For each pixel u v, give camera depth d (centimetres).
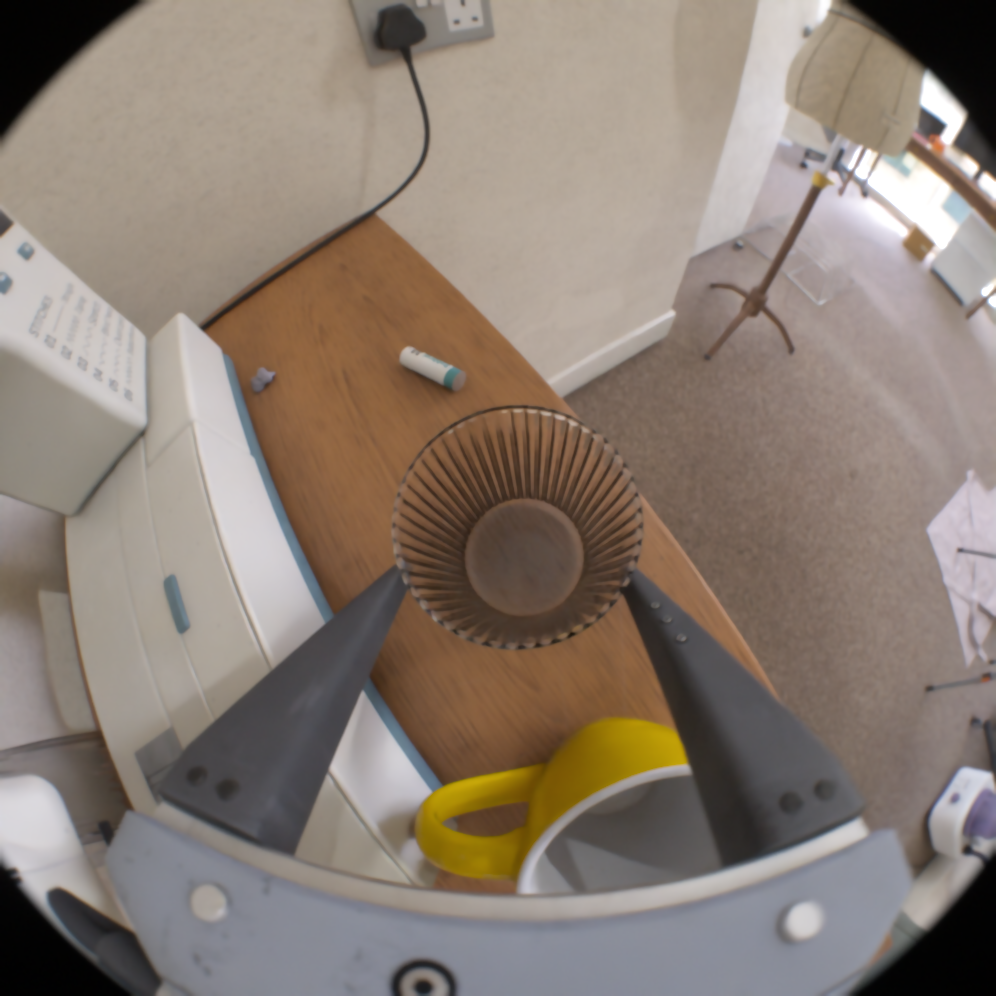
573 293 71.4
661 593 10.9
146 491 16.2
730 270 118.3
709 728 5.9
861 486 88.1
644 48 25.8
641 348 108.9
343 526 22.8
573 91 31.0
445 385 24.1
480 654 19.7
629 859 11.9
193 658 13.1
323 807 10.8
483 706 18.9
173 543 14.9
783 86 51.0
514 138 35.4
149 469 16.6
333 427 25.1
